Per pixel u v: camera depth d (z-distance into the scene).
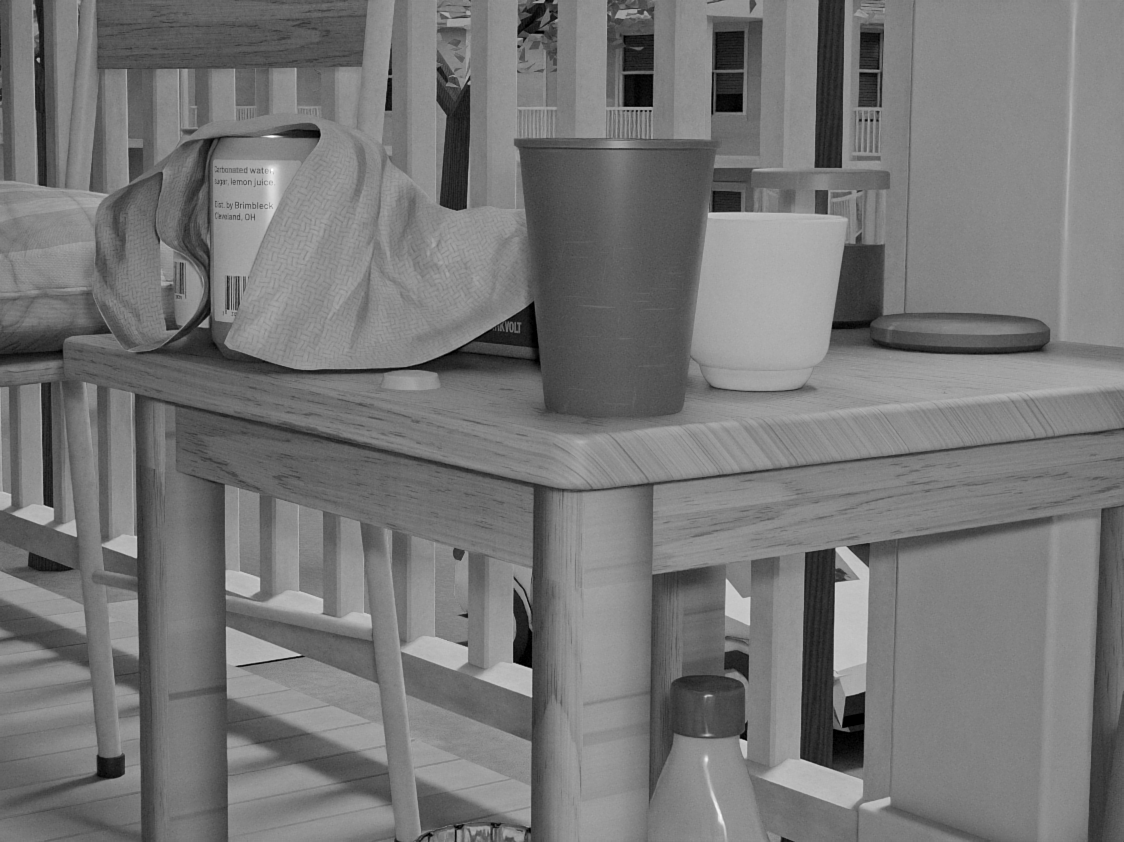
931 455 1.109
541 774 1.013
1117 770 0.727
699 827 1.139
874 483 1.087
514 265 1.186
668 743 1.562
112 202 1.216
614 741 0.997
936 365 1.201
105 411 2.619
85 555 2.094
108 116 2.572
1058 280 1.401
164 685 1.308
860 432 1.020
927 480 1.109
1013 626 1.451
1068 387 1.109
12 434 2.837
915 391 1.084
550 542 0.995
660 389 0.981
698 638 1.550
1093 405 1.116
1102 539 1.244
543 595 1.002
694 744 1.145
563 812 1.002
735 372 1.072
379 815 2.040
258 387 1.123
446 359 1.208
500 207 1.983
